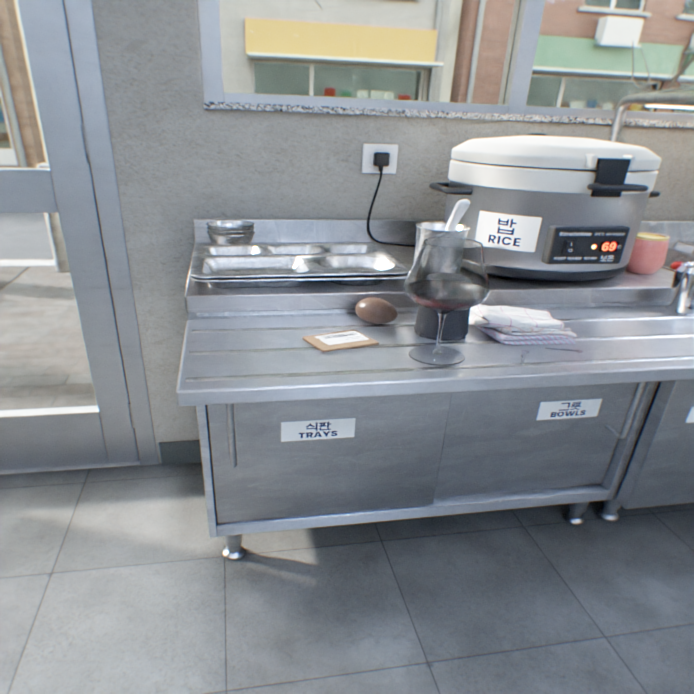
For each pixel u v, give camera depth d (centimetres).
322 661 121.7
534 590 142.5
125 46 129.3
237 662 120.7
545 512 171.8
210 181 147.3
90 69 129.9
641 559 154.1
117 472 183.5
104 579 141.0
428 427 135.2
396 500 145.4
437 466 142.0
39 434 176.7
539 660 123.6
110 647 123.0
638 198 116.1
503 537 160.7
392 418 131.9
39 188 141.9
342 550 153.6
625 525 167.3
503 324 103.0
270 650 123.8
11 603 133.0
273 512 140.0
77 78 130.4
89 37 126.9
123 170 142.3
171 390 175.9
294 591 139.6
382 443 135.1
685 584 145.9
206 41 136.0
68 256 151.3
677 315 120.8
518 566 150.2
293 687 115.8
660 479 151.1
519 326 103.3
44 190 142.3
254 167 147.5
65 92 132.6
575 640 128.8
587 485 160.0
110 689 113.9
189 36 130.5
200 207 150.1
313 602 136.6
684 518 171.2
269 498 137.5
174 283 159.1
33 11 123.8
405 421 133.0
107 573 142.9
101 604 133.8
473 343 100.8
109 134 137.4
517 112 157.4
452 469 146.6
